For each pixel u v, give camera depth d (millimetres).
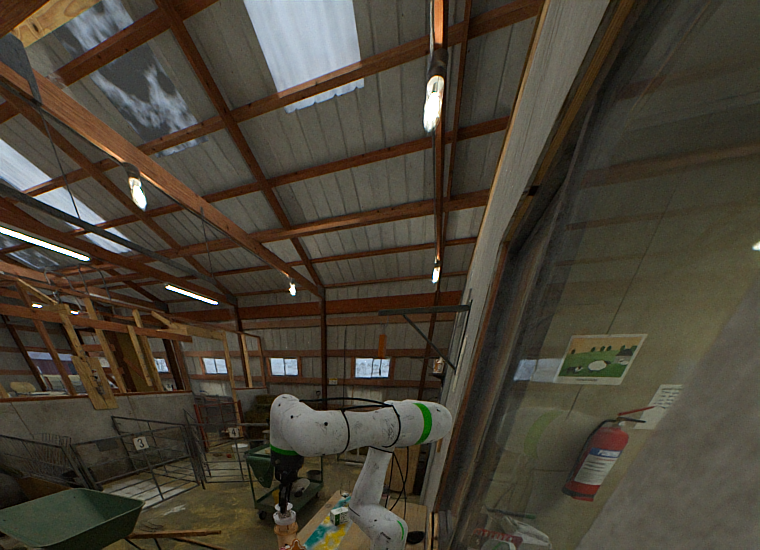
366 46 2076
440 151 1732
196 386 7539
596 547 119
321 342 5514
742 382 75
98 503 1992
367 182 3087
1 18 1235
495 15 1837
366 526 903
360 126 2578
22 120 2918
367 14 1927
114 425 3569
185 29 2080
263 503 2788
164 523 2721
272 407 598
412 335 5029
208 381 7299
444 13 1106
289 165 3015
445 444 1106
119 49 2249
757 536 65
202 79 2275
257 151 2929
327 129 2636
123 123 2818
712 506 76
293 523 878
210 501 3215
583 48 287
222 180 3291
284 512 772
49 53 2355
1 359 7014
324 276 4804
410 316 4843
